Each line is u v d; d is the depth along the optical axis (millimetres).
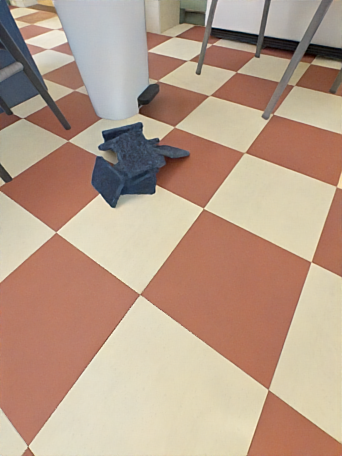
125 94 725
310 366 358
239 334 387
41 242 509
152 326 399
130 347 381
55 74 1045
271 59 1072
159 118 798
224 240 497
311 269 452
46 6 1819
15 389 352
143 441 313
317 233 501
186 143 707
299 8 947
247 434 314
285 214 534
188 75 996
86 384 352
